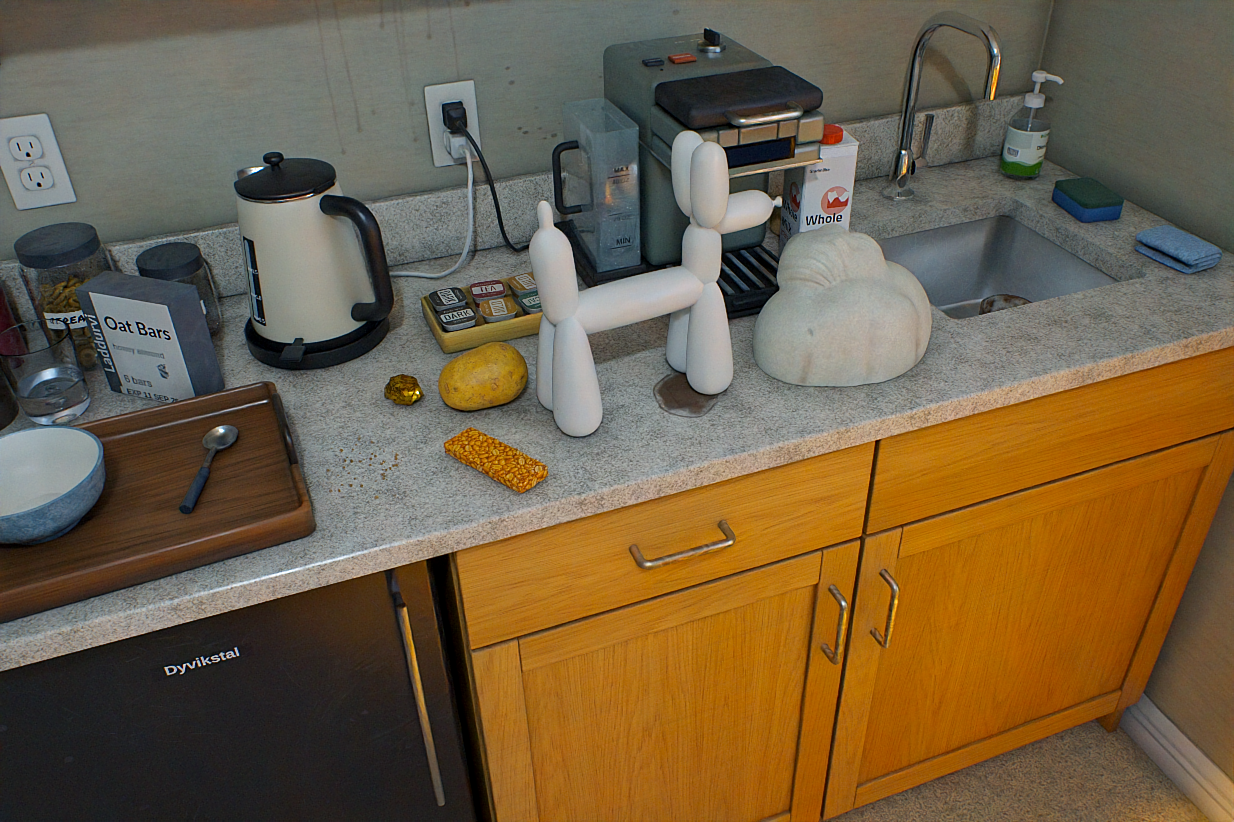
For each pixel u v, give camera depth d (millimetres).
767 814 1582
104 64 1247
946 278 1692
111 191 1327
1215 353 1347
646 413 1179
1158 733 1811
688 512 1157
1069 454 1352
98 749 1079
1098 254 1499
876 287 1191
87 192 1317
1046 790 1792
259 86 1322
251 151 1362
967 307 1723
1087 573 1538
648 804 1452
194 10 1250
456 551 1067
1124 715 1880
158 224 1370
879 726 1560
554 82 1458
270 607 1059
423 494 1070
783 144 1226
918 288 1229
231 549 987
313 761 1202
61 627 928
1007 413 1262
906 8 1594
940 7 1614
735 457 1111
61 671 1010
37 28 1203
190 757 1130
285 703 1138
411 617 1136
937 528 1336
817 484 1209
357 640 1126
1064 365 1238
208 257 1398
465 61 1398
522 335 1321
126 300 1145
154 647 1034
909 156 1613
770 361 1221
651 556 1174
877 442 1215
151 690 1062
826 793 1601
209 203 1379
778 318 1205
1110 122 1625
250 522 987
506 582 1115
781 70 1271
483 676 1182
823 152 1326
